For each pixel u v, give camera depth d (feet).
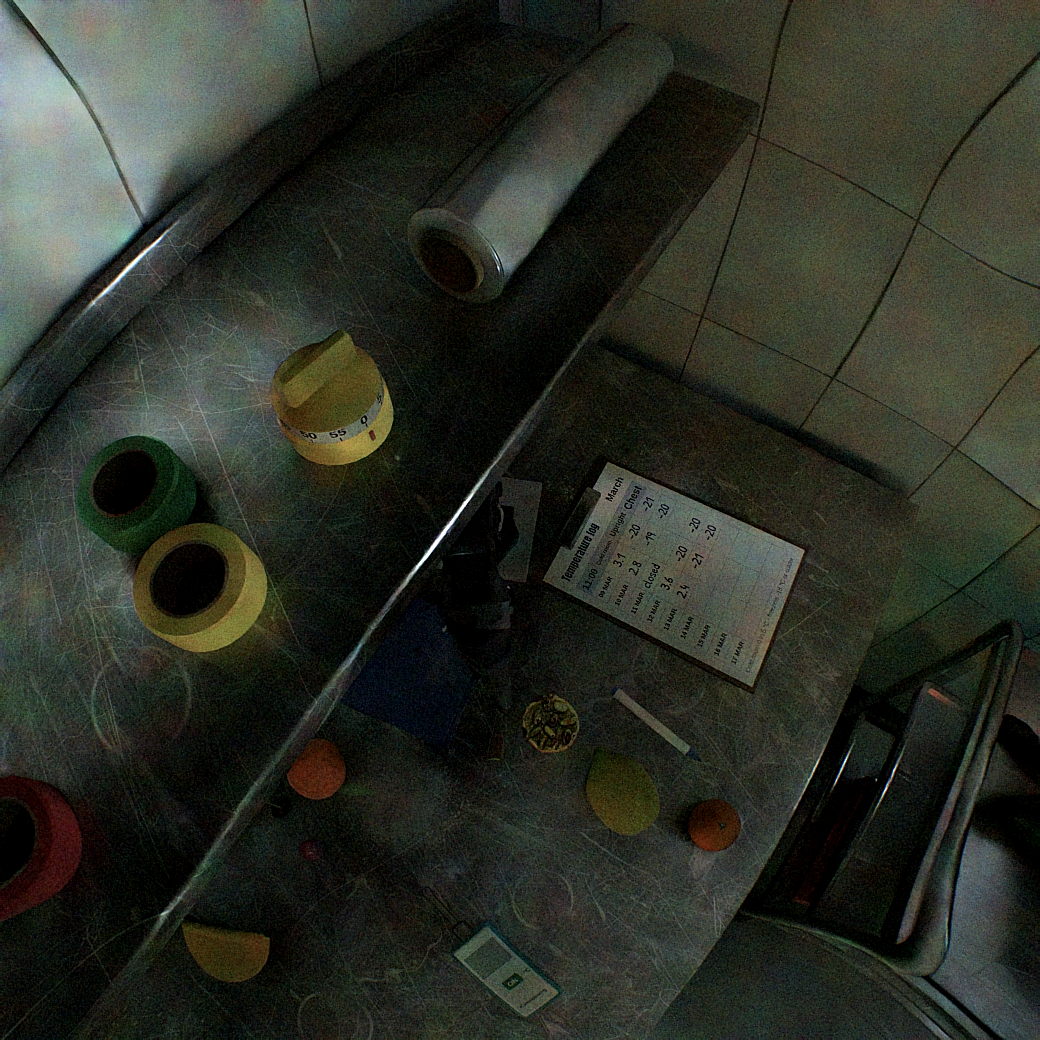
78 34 1.083
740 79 2.028
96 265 1.414
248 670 1.151
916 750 3.622
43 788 0.994
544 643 2.836
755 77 1.981
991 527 2.916
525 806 2.563
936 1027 3.718
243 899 2.422
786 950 4.496
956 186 1.814
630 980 2.245
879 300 2.446
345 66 1.740
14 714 1.114
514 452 1.390
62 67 1.086
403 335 1.460
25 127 1.074
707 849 2.356
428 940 2.355
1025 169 1.703
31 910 0.964
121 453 1.245
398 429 1.355
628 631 2.845
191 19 1.220
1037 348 2.056
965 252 1.979
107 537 1.183
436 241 1.430
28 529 1.288
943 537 3.235
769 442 3.221
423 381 1.404
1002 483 2.667
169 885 0.988
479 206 1.297
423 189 1.662
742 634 2.806
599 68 1.506
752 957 4.505
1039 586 2.934
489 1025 2.180
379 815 2.566
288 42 1.498
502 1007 2.218
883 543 2.971
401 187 1.669
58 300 1.361
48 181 1.153
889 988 3.764
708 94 1.833
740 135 1.773
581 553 2.992
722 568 2.937
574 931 2.353
